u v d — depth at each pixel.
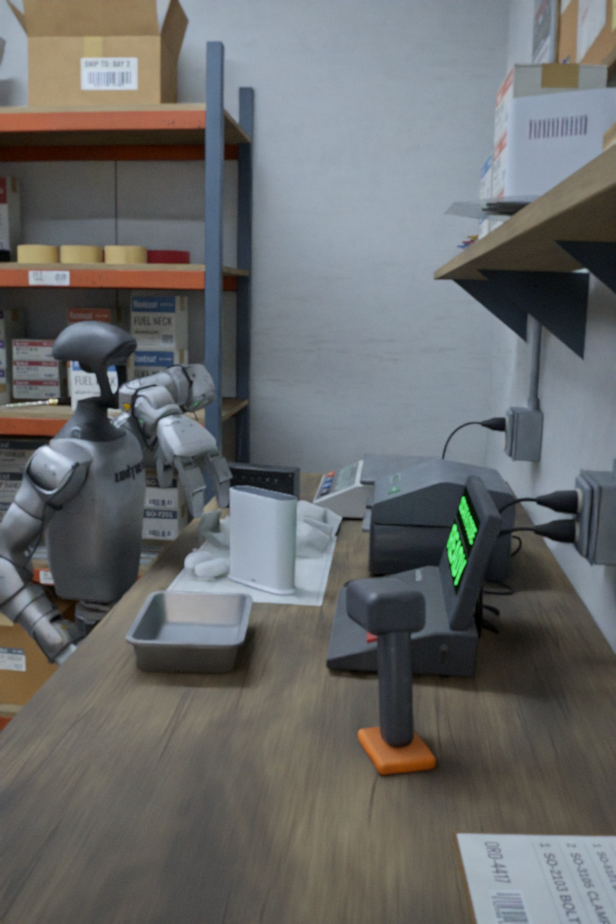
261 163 2.585
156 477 2.587
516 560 1.486
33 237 2.701
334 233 2.601
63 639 1.312
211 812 0.735
